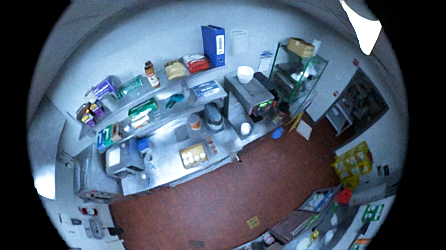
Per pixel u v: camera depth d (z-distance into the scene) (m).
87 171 0.711
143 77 0.879
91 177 0.695
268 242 1.058
